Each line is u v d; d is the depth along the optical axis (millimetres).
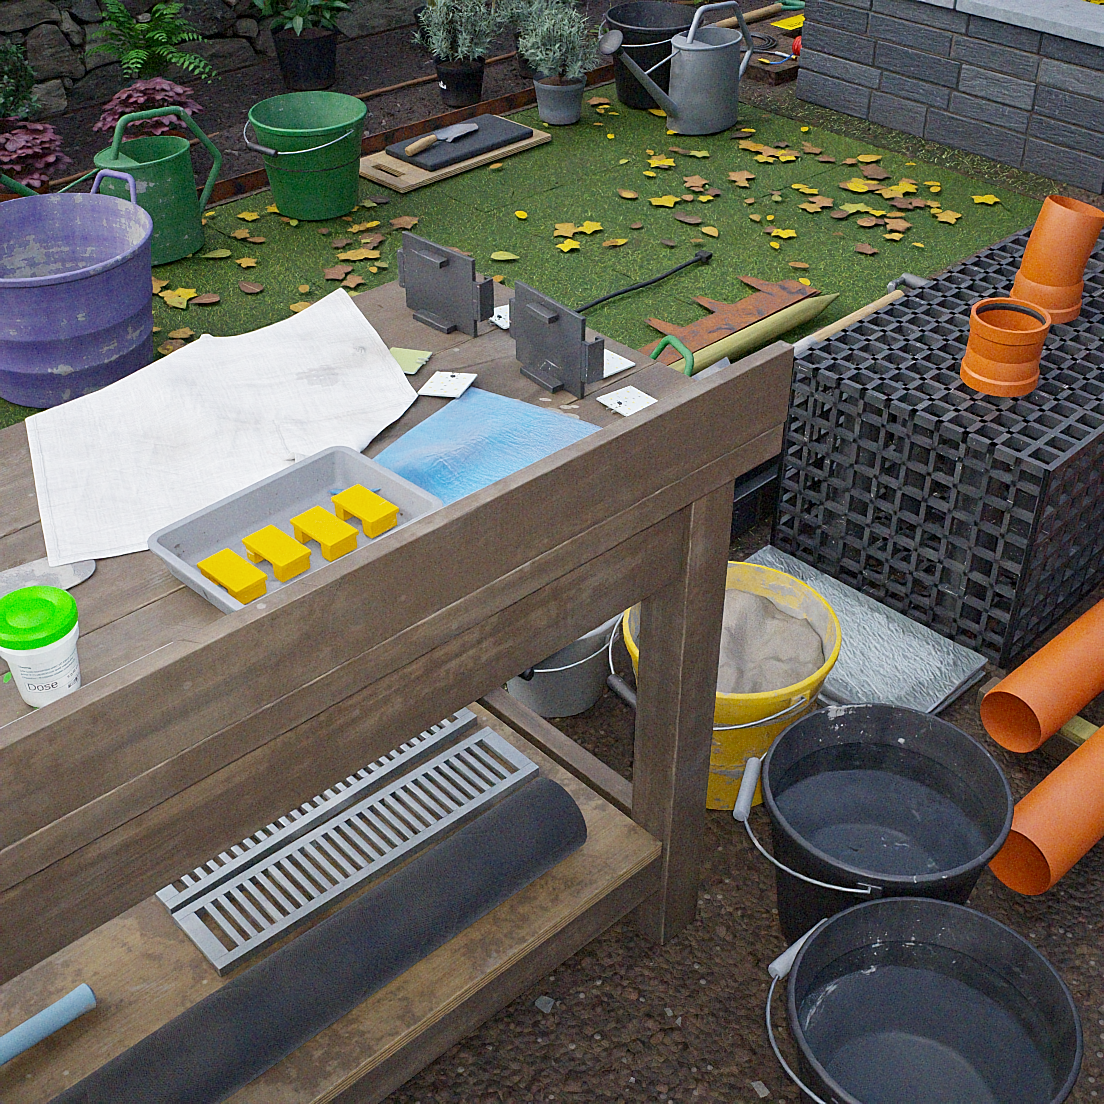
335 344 1656
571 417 1539
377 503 1361
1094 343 2528
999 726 2234
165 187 3619
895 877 1710
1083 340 2557
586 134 4505
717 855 2093
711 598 1646
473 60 4760
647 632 1689
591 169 4264
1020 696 2145
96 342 3044
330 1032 1616
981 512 2322
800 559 2666
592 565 1472
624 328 3437
